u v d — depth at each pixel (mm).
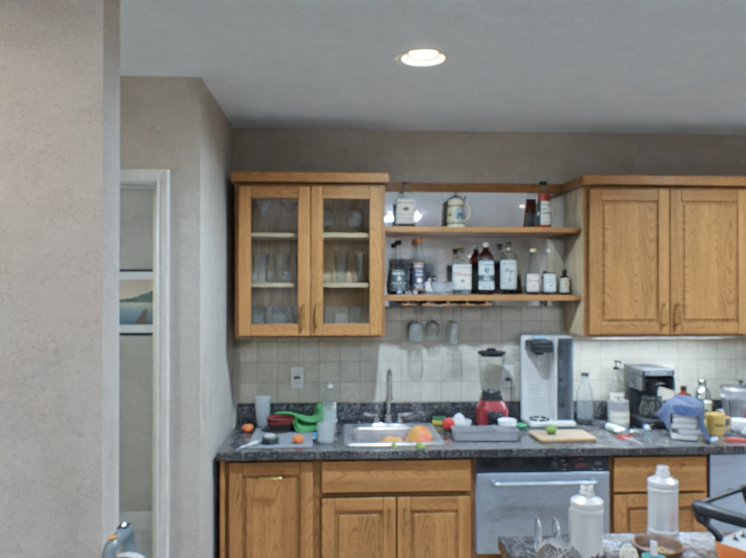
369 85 2780
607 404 3626
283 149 3561
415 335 3583
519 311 3615
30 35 1540
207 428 2818
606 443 3075
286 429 3261
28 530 1533
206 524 2798
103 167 1550
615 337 3376
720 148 3692
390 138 3592
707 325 3345
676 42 2284
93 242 1545
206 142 2791
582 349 3633
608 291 3321
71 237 1542
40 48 1541
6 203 1534
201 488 2693
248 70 2586
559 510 3006
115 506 1637
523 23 2118
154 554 2768
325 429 3368
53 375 1538
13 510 1531
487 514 2988
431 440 3141
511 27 2151
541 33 2203
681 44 2303
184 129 2664
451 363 3593
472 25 2135
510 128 3547
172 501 2652
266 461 2950
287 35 2221
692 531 3051
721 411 3395
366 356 3568
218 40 2267
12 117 1536
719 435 3229
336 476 2956
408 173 3597
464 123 3437
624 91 2865
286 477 2952
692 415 3092
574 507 1722
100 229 1546
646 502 3032
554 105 3090
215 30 2178
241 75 2648
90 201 1545
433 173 3604
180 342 2658
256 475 2944
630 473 3028
